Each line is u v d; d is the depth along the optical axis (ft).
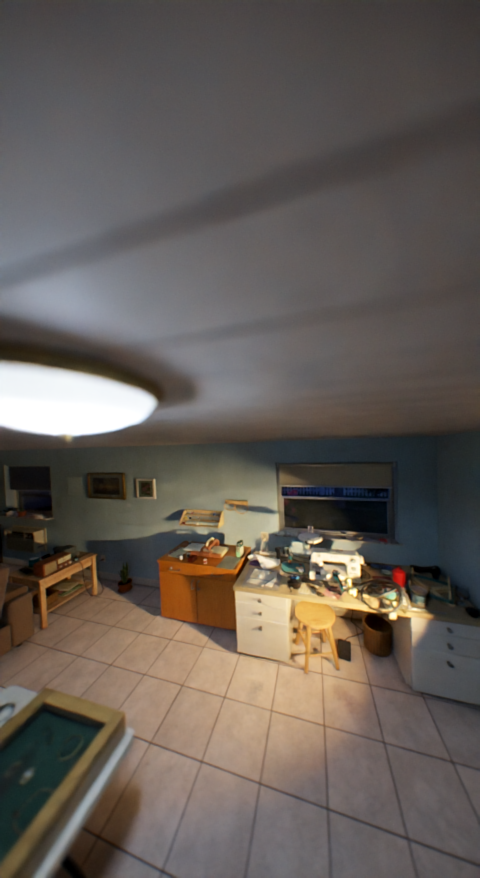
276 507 7.477
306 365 1.067
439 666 4.505
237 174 0.330
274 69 0.240
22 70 0.237
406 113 0.273
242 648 5.606
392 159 0.316
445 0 0.205
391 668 5.308
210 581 6.451
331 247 0.451
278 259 0.477
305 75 0.244
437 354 0.973
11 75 0.240
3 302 0.591
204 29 0.216
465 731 4.099
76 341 0.800
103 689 4.966
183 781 3.545
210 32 0.218
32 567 7.452
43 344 0.816
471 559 4.983
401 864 2.798
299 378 1.255
